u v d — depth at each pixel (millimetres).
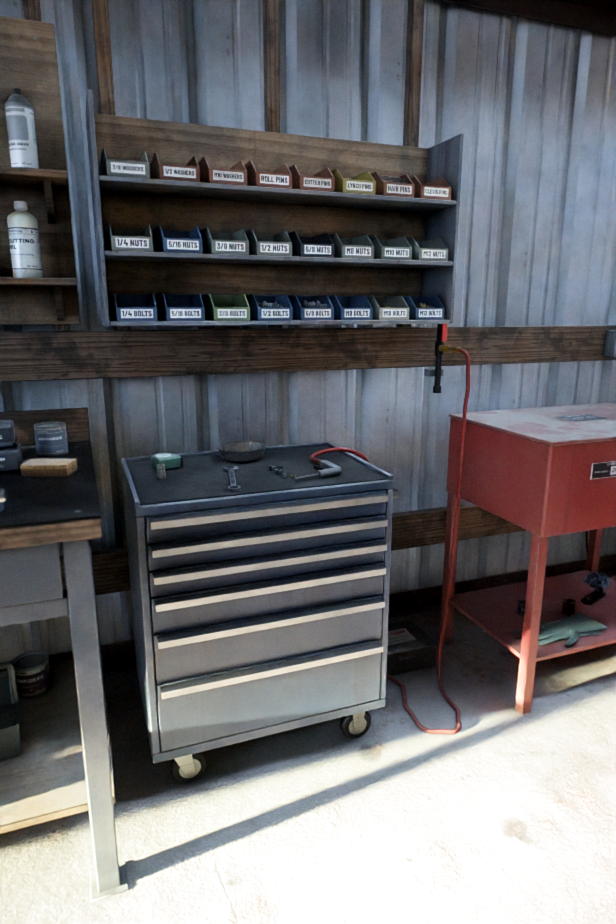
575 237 2552
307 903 1353
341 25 2034
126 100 1863
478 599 2354
